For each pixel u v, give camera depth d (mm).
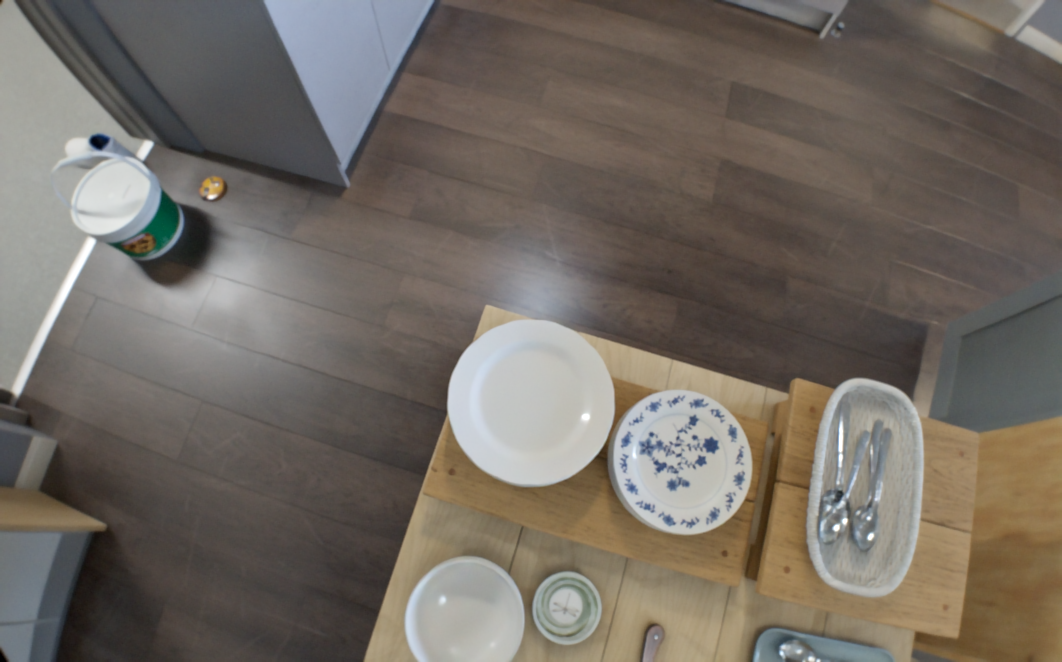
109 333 1609
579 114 1956
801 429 739
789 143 1974
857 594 645
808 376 1696
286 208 1776
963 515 712
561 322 1706
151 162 1806
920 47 2200
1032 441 1138
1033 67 2246
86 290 1648
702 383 863
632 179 1884
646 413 728
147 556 1419
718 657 739
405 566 756
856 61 2136
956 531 704
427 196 1817
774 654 738
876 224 1889
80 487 1460
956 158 2016
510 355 731
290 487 1507
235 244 1726
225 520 1467
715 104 2008
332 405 1586
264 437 1545
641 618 751
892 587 646
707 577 715
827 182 1930
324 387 1601
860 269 1827
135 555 1416
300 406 1579
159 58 1366
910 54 2179
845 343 1738
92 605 1361
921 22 2255
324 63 1393
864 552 688
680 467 717
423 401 1605
